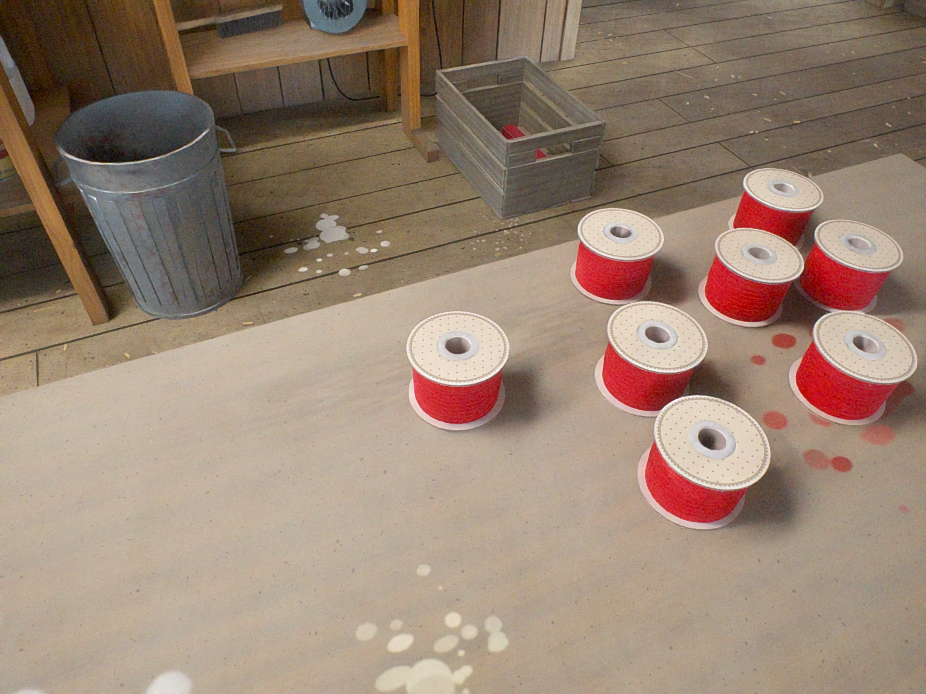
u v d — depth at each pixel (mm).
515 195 1839
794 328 509
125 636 339
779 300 497
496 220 1885
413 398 447
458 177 2030
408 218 1880
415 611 352
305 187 1973
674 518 391
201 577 362
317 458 416
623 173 2073
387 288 1676
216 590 357
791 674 335
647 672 334
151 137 1533
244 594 356
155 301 1538
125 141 1511
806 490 410
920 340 504
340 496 399
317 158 2085
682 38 2820
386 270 1723
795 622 353
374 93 2382
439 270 1729
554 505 398
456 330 431
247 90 2211
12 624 341
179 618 346
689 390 463
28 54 1705
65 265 1429
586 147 1830
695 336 434
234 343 482
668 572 371
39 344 1513
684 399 397
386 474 410
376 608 353
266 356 474
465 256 1771
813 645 345
